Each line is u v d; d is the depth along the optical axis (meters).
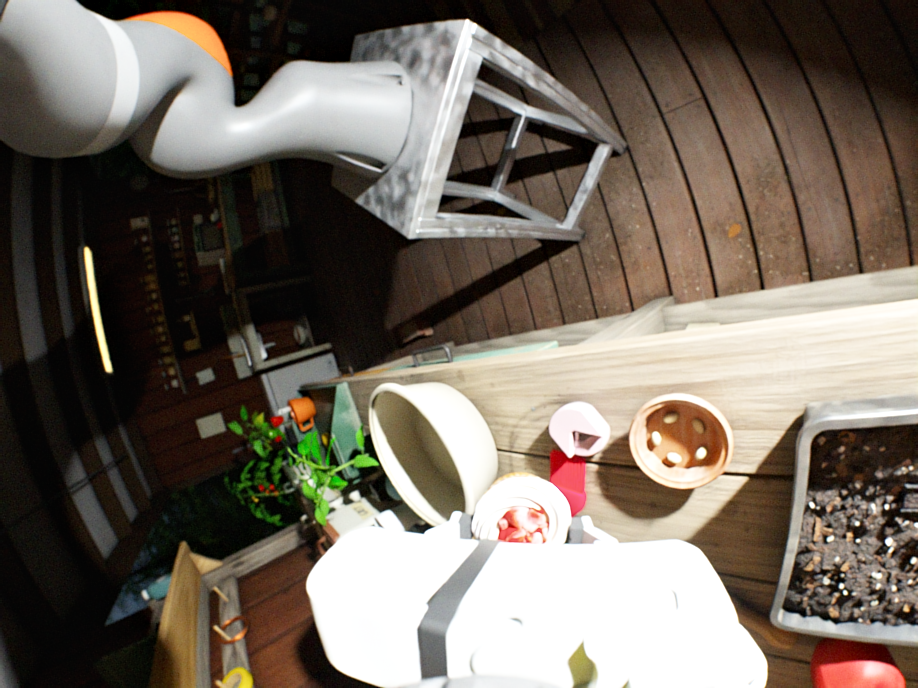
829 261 0.490
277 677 0.504
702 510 0.223
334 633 0.097
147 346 2.386
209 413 2.795
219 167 0.342
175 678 0.343
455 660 0.095
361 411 0.745
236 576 0.897
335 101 0.369
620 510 0.291
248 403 3.088
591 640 0.082
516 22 0.836
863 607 0.088
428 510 0.473
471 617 0.093
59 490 0.843
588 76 0.778
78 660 0.412
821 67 0.318
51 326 1.144
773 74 0.415
